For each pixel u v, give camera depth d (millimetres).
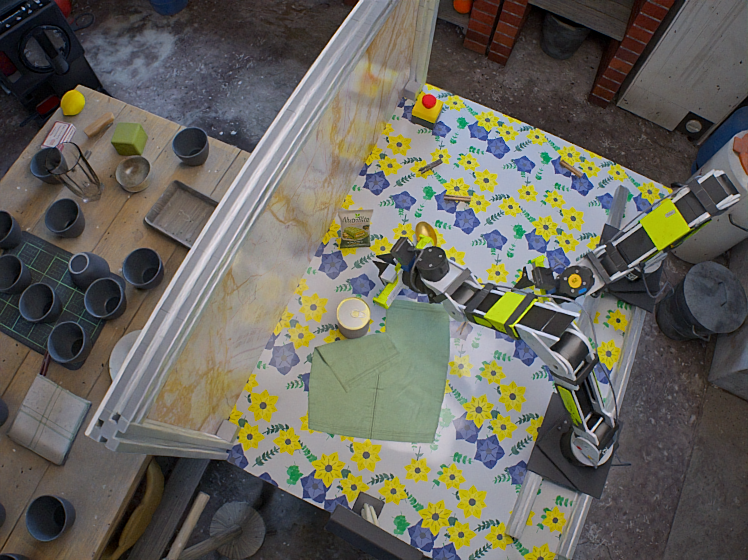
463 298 976
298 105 732
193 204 1182
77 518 934
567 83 2460
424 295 1227
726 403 1938
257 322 1033
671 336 1992
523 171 1363
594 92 2351
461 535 1045
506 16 2196
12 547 904
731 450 1870
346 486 1069
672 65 2043
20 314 1069
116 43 2422
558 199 1340
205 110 2290
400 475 1083
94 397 1021
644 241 935
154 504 1453
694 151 2371
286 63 2407
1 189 1179
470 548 1036
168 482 1554
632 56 2073
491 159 1371
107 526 934
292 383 1140
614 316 1234
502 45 2358
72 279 1059
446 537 1042
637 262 954
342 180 1203
